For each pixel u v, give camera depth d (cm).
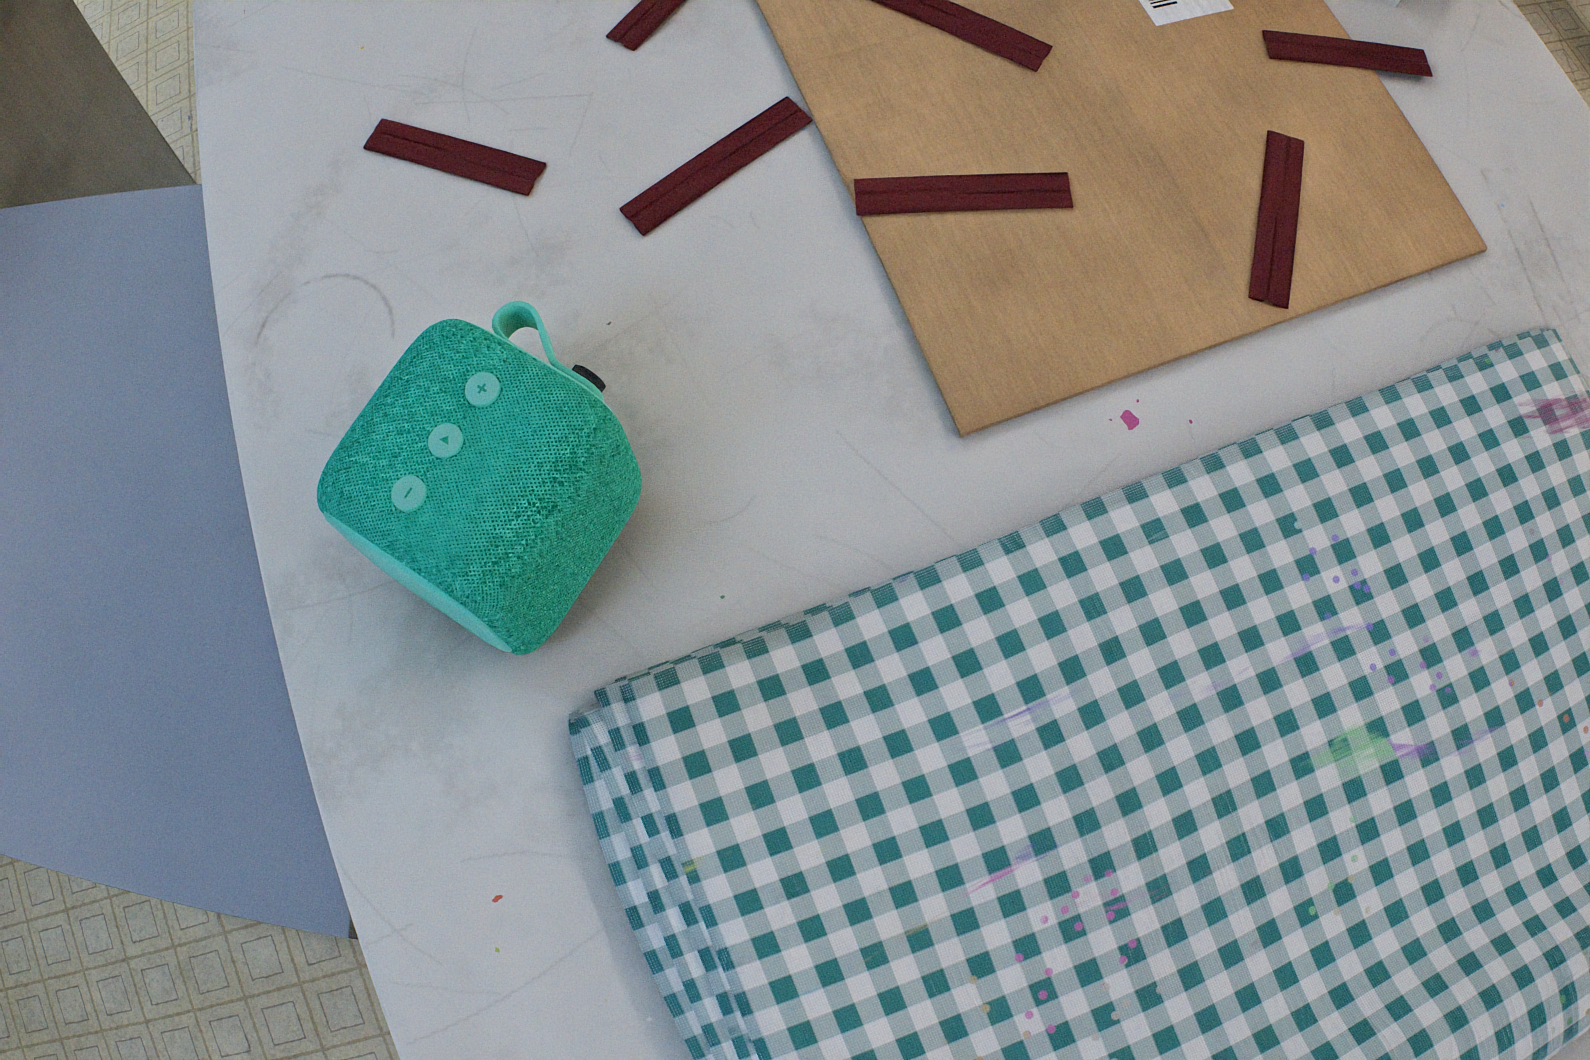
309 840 63.4
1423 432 53.6
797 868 48.3
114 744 65.1
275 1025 115.6
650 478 55.0
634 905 48.4
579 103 61.6
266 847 63.2
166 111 153.8
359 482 44.9
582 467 46.0
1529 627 50.6
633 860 48.9
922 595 51.8
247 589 68.0
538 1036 47.5
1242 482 53.1
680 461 55.2
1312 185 58.8
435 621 53.2
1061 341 56.2
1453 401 54.1
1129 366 55.7
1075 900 47.9
